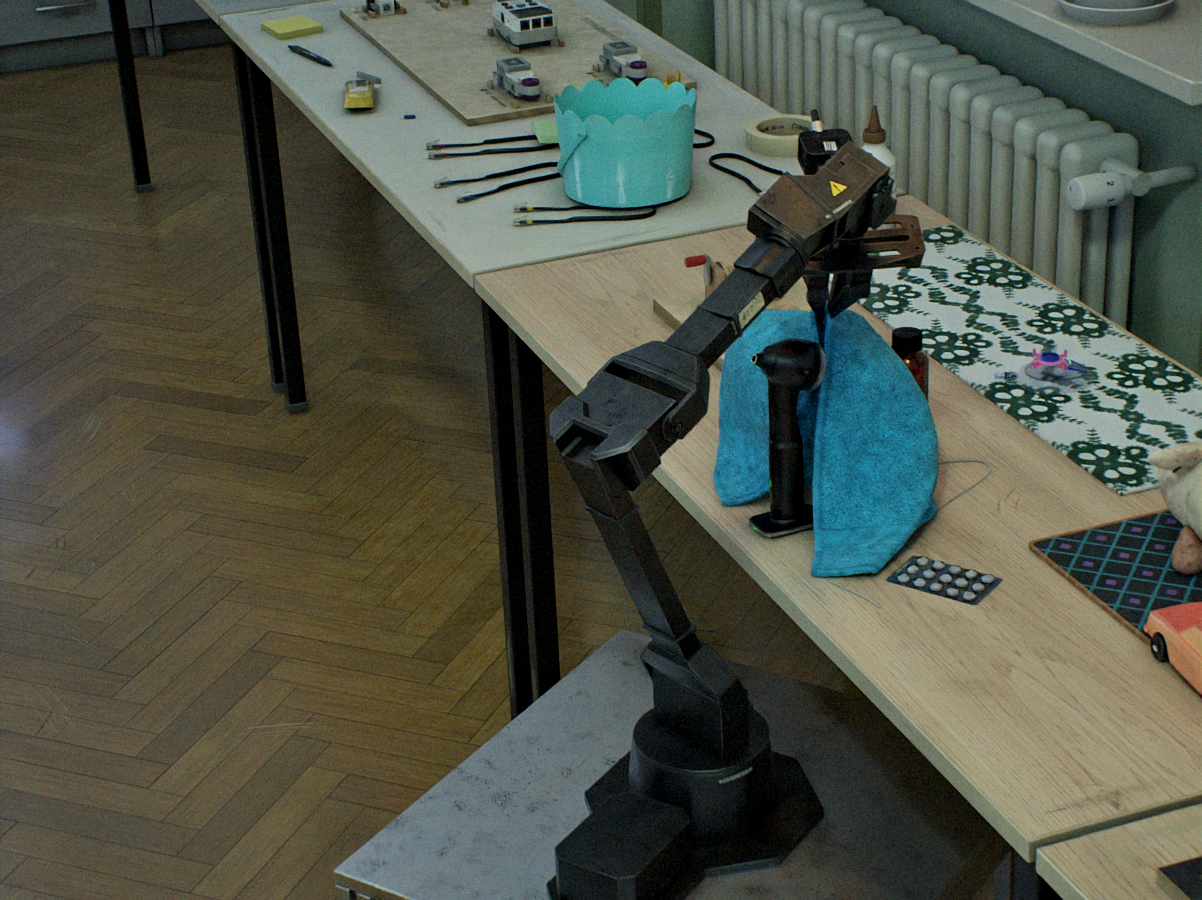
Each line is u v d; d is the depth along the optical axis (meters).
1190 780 1.879
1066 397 2.511
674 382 1.935
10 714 3.405
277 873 3.033
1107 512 2.284
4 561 3.820
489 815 2.183
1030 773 1.895
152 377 4.451
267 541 3.842
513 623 3.180
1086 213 3.241
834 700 2.335
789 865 2.097
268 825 3.128
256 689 3.434
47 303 4.802
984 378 2.563
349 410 4.283
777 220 2.011
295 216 5.203
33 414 4.323
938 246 2.915
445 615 3.602
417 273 4.871
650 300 2.809
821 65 3.827
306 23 3.900
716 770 2.089
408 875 2.107
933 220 3.006
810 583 2.183
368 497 3.968
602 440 1.919
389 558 3.773
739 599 3.609
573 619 3.575
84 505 3.986
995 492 2.331
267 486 4.021
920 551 2.229
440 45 3.755
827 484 2.248
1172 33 2.991
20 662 3.534
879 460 2.258
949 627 2.102
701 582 3.661
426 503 3.940
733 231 3.002
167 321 4.693
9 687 3.471
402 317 4.664
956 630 2.097
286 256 4.155
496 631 3.553
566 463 1.944
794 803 2.165
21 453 4.178
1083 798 1.862
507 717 3.337
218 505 3.965
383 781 3.208
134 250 5.053
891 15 3.867
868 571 2.181
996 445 2.424
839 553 2.216
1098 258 3.256
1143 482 2.330
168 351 4.559
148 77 6.175
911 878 2.074
